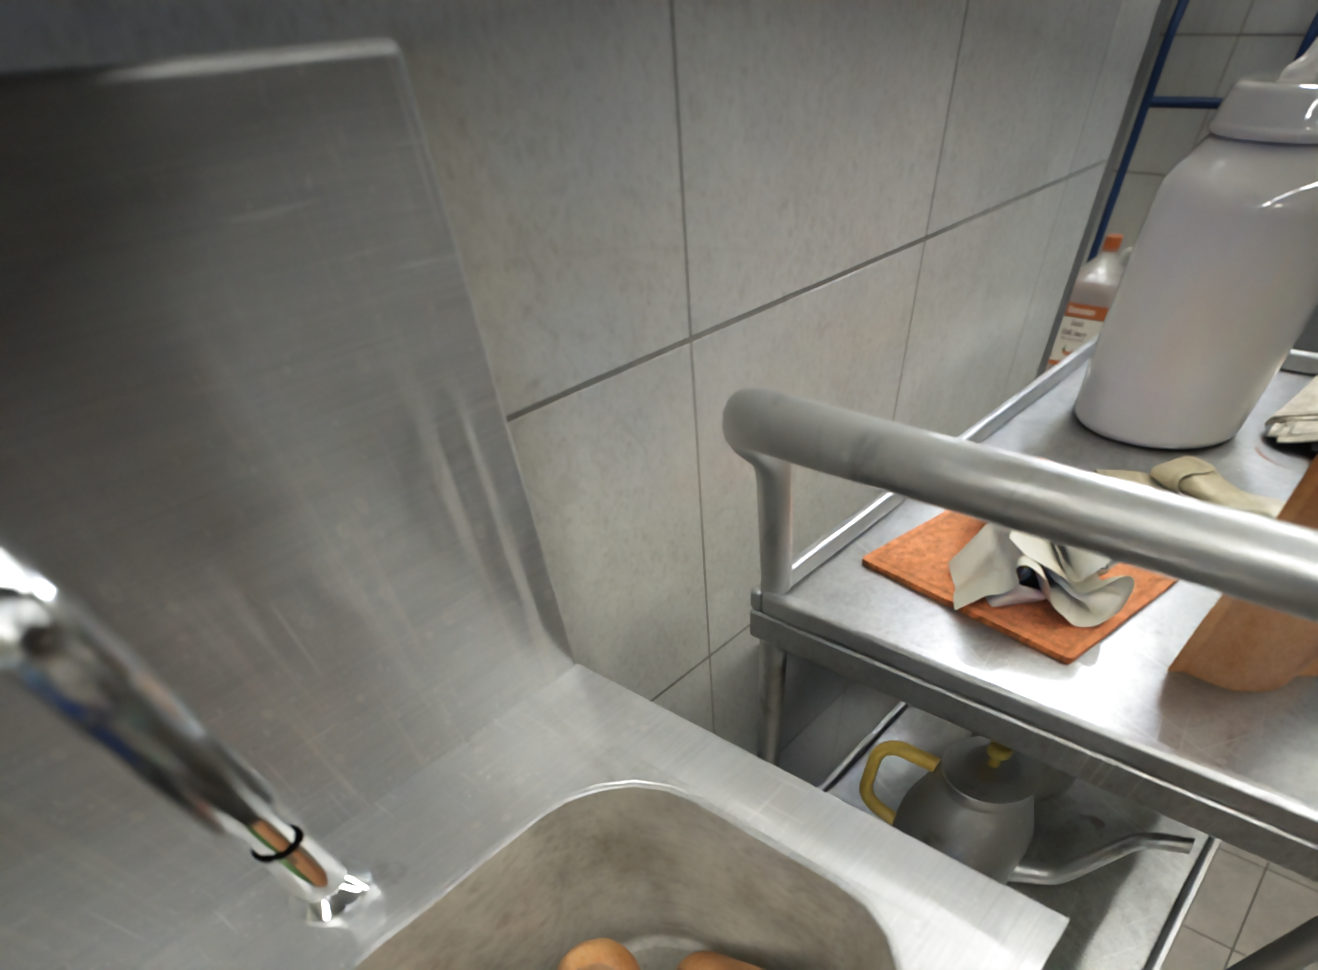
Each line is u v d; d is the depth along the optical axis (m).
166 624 0.214
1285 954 0.372
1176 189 0.462
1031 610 0.423
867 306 0.431
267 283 0.189
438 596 0.286
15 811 0.209
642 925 0.411
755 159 0.307
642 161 0.267
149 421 0.185
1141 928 0.671
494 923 0.322
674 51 0.254
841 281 0.398
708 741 0.337
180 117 0.161
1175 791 0.339
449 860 0.296
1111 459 0.555
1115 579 0.392
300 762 0.277
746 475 0.427
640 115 0.257
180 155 0.164
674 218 0.291
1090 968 0.646
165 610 0.212
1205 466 0.511
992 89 0.412
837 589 0.451
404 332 0.222
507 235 0.243
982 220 0.482
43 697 0.096
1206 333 0.490
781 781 0.319
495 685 0.338
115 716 0.101
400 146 0.196
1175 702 0.374
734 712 0.596
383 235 0.204
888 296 0.443
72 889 0.234
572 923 0.373
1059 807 0.769
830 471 0.285
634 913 0.400
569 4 0.220
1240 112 0.428
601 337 0.294
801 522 0.511
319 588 0.245
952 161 0.420
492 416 0.262
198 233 0.173
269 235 0.184
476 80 0.212
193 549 0.209
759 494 0.366
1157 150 1.516
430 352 0.232
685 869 0.362
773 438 0.288
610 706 0.355
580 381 0.298
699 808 0.316
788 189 0.331
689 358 0.339
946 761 0.590
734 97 0.283
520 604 0.323
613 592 0.388
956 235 0.467
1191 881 0.688
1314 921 0.354
